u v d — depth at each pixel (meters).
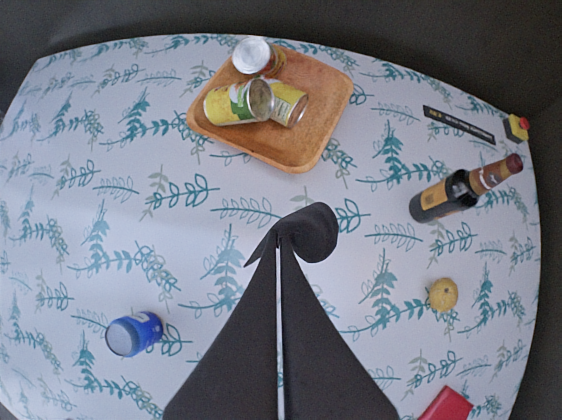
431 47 0.546
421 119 0.553
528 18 0.293
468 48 0.494
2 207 0.437
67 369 0.371
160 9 0.521
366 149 0.522
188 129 0.511
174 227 0.465
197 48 0.566
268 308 0.082
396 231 0.487
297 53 0.500
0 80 0.632
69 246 0.438
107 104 0.519
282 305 0.089
